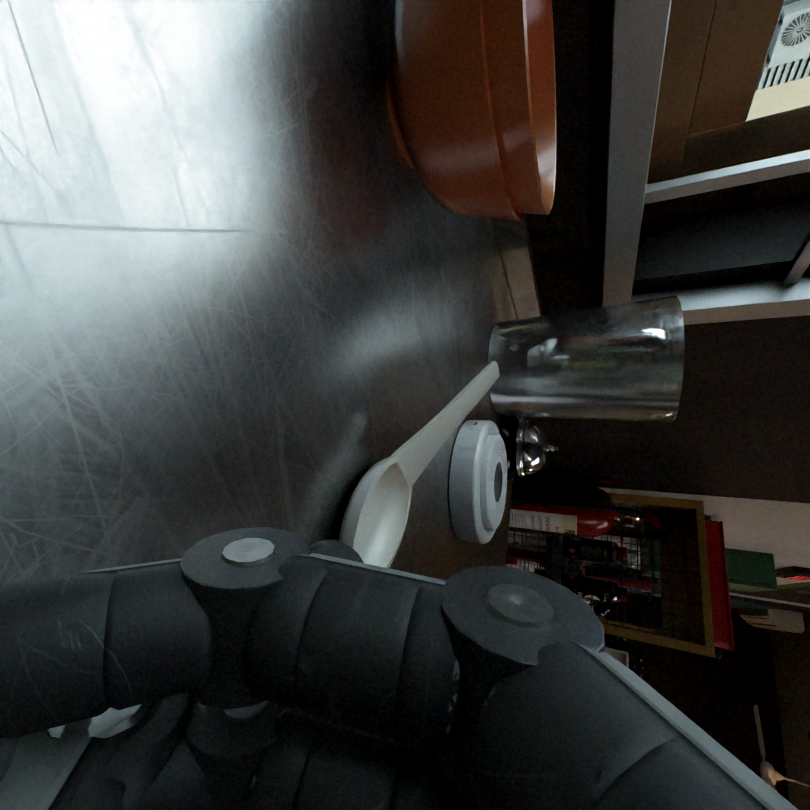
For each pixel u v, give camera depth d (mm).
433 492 258
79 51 79
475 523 283
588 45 265
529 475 1262
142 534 91
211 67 105
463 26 142
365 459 180
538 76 228
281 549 53
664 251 443
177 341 98
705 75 342
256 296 121
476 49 143
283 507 133
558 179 354
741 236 414
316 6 144
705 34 310
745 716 6500
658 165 407
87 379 81
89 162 80
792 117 358
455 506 284
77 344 79
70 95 77
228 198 111
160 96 93
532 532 2065
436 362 259
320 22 146
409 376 222
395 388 206
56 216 76
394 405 205
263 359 124
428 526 251
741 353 526
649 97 259
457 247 295
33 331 73
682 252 434
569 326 354
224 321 110
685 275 426
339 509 162
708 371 577
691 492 1118
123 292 87
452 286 286
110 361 84
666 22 225
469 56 145
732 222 424
